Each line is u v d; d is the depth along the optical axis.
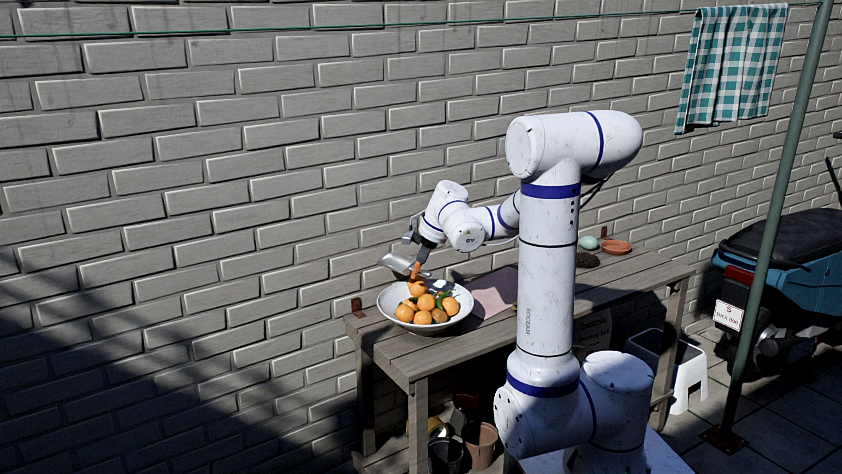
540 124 1.130
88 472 1.743
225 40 1.571
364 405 2.131
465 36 1.956
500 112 2.136
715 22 1.676
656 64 2.492
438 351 1.832
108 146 1.503
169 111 1.551
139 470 1.828
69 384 1.636
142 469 1.832
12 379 1.558
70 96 1.429
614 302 2.140
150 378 1.754
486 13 1.972
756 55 1.806
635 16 2.344
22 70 1.365
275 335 1.928
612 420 1.355
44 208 1.475
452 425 2.334
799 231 2.638
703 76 1.728
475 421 2.211
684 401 2.746
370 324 1.986
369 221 1.983
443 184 1.778
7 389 1.559
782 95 3.075
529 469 1.510
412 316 1.883
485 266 2.334
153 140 1.555
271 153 1.730
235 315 1.829
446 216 1.714
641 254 2.500
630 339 2.906
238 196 1.718
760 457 2.504
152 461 1.838
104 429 1.727
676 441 2.586
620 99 2.449
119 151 1.519
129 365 1.705
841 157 3.619
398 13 1.806
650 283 2.246
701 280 3.232
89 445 1.721
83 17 1.394
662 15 2.423
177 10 1.489
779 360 3.139
